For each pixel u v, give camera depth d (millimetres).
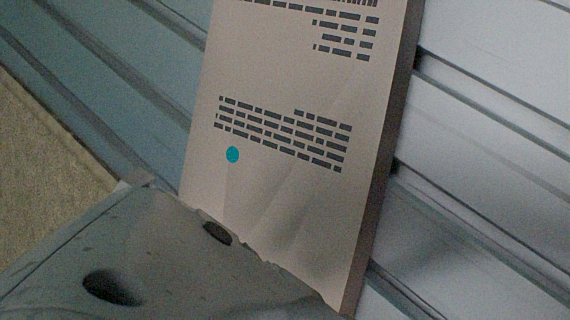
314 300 85
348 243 191
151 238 58
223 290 58
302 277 204
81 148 313
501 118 179
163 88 273
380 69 181
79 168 315
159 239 59
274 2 206
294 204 205
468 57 181
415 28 186
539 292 171
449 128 186
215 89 227
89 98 313
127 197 74
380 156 187
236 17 218
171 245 60
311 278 202
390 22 178
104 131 315
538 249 170
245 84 217
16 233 365
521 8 170
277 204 210
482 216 181
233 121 222
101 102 306
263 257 216
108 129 322
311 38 197
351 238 191
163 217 68
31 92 350
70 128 326
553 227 167
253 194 217
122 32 291
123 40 291
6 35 383
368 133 185
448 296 189
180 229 68
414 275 196
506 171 175
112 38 297
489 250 180
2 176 374
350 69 188
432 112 189
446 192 188
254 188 217
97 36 305
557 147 176
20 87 352
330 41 192
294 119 203
